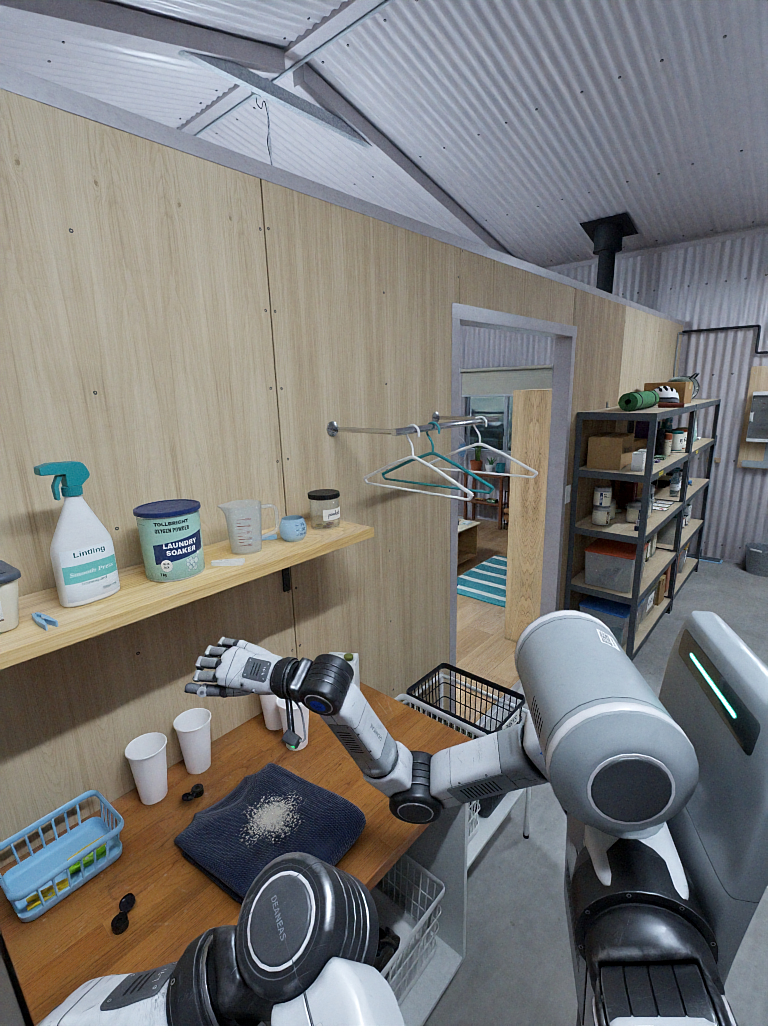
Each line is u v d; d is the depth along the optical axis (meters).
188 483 1.199
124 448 1.076
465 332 6.518
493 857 1.959
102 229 0.987
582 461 3.248
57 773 1.065
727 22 2.598
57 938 0.871
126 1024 0.294
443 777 0.853
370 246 1.545
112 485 1.068
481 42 2.888
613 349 3.403
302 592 1.531
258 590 1.403
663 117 3.272
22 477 0.944
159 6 2.462
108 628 0.870
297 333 1.381
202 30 2.680
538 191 4.255
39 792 1.044
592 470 3.068
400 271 1.665
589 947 0.467
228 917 0.899
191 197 1.110
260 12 2.646
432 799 0.861
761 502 4.763
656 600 3.833
